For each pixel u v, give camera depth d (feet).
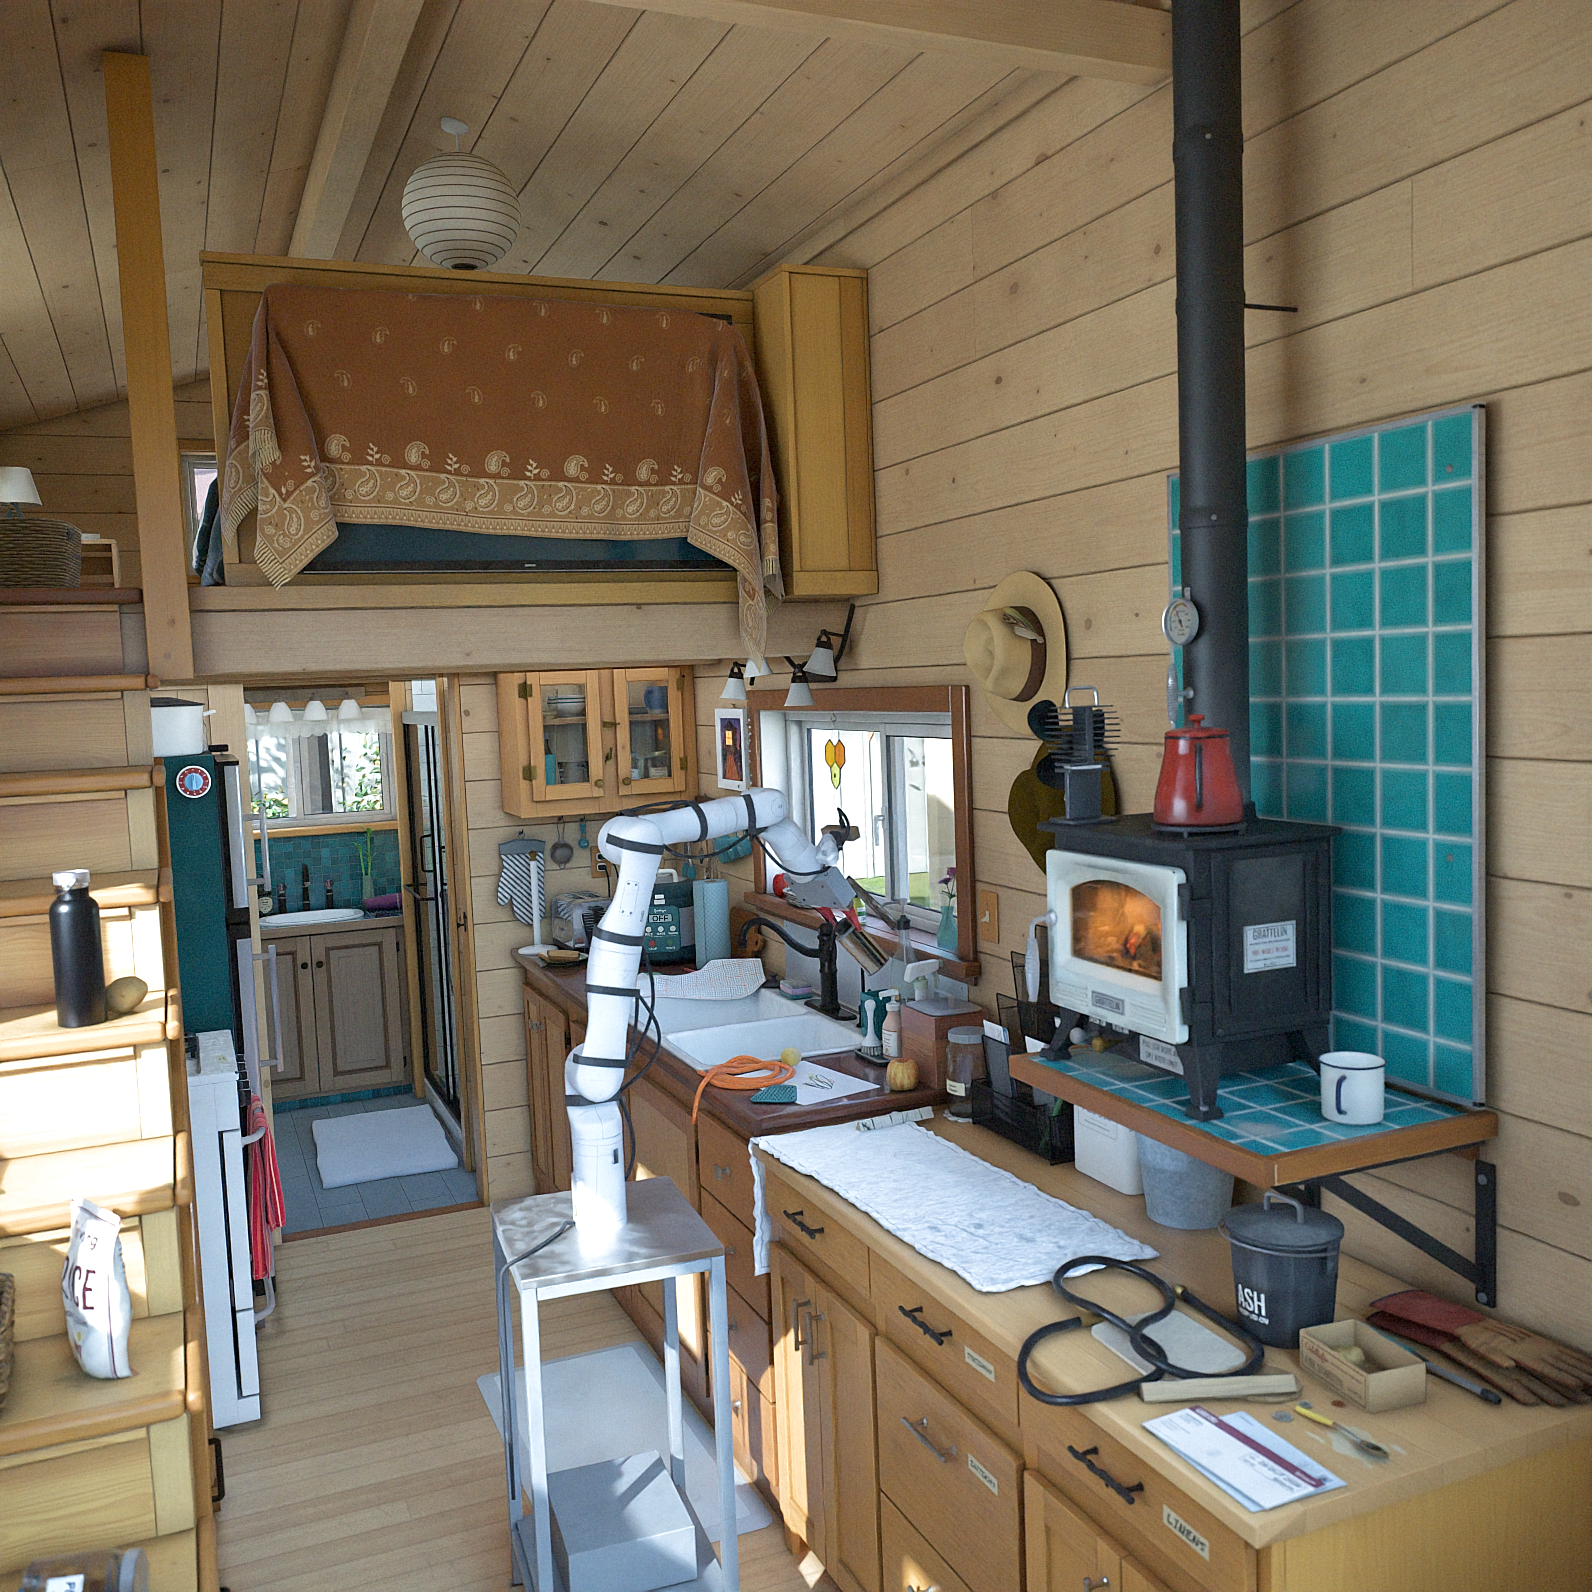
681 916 15.394
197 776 12.982
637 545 11.528
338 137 11.707
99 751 9.692
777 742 14.792
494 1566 9.920
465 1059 17.973
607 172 12.384
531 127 11.885
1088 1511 6.451
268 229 15.092
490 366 10.953
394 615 11.089
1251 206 7.738
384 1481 11.048
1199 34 7.020
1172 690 7.289
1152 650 8.775
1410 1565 5.616
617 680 16.045
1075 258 9.223
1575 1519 5.977
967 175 10.349
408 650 11.146
